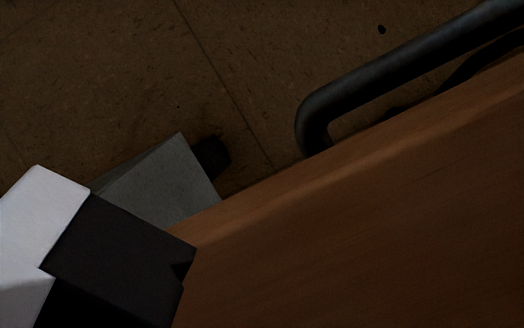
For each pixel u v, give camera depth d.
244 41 0.990
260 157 1.035
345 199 0.182
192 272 0.200
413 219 0.179
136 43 1.032
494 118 0.167
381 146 0.179
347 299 0.190
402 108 0.960
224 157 1.020
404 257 0.183
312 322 0.195
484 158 0.170
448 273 0.181
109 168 1.104
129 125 1.074
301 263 0.191
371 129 0.201
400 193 0.178
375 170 0.178
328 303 0.192
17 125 1.124
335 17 0.949
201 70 1.019
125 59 1.044
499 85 0.171
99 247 0.062
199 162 0.967
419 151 0.174
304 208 0.186
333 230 0.186
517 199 0.171
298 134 0.251
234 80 1.011
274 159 1.030
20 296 0.053
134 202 0.814
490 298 0.180
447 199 0.175
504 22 0.222
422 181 0.176
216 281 0.199
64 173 1.128
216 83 1.019
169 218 0.852
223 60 1.006
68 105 1.090
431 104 0.190
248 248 0.193
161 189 0.862
